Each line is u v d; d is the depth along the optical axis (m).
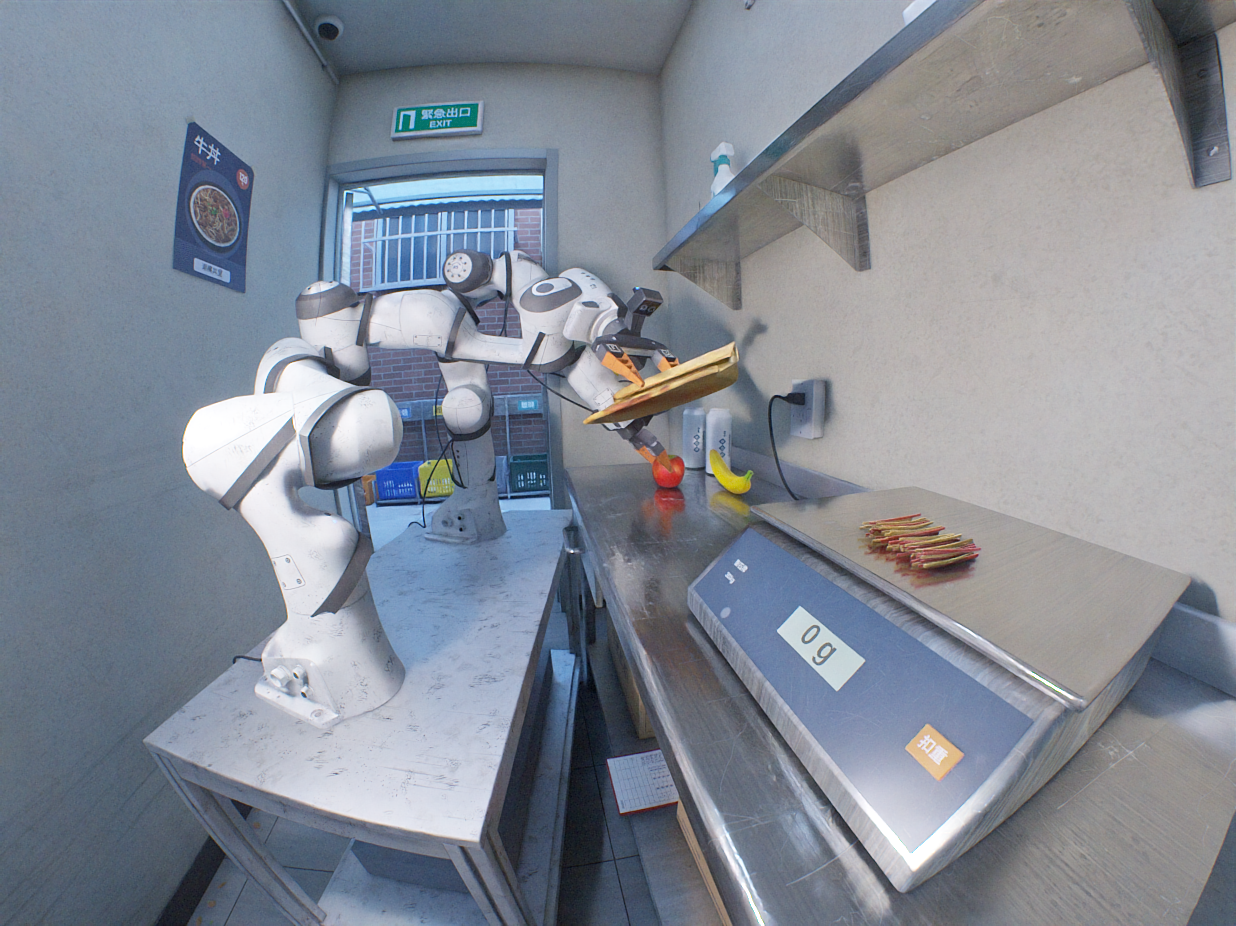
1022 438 0.363
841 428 0.718
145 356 0.544
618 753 0.807
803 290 0.780
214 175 0.645
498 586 0.743
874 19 0.394
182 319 0.644
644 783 0.718
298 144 0.983
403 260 3.490
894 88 0.286
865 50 0.438
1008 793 0.106
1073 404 0.294
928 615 0.190
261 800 0.262
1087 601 0.158
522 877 0.545
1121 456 0.244
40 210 0.267
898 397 0.569
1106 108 0.178
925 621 0.202
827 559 0.305
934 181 0.414
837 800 0.165
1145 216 0.182
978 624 0.166
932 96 0.280
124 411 0.499
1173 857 0.070
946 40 0.185
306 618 0.363
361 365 0.621
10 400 0.271
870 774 0.156
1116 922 0.062
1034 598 0.176
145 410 0.555
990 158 0.321
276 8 0.636
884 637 0.209
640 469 1.132
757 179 0.512
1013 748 0.112
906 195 0.470
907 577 0.229
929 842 0.111
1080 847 0.097
